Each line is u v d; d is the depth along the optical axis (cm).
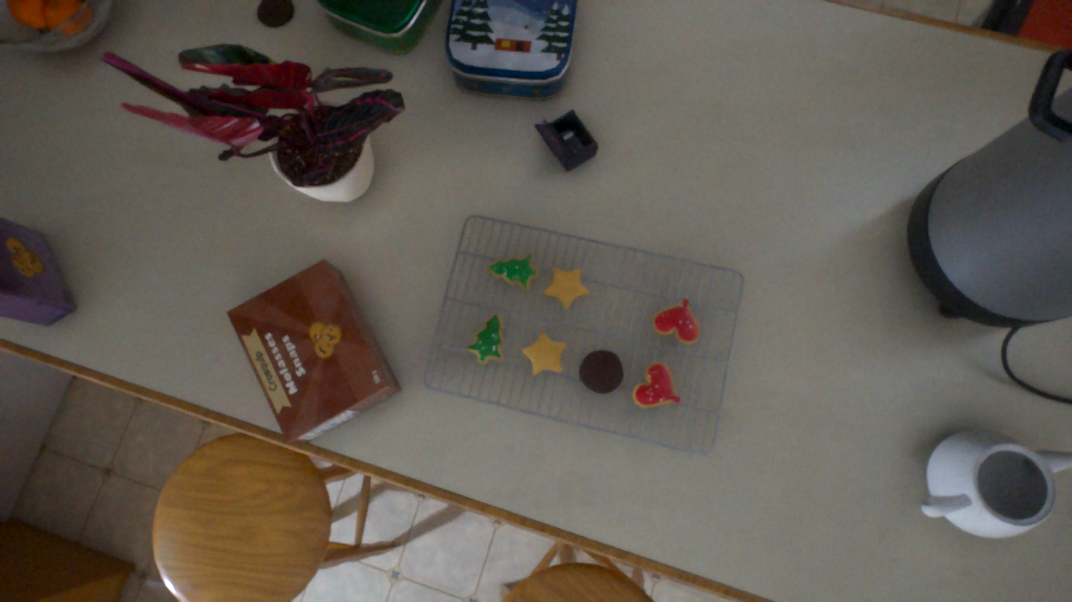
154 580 169.1
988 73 88.0
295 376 78.1
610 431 79.4
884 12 90.8
